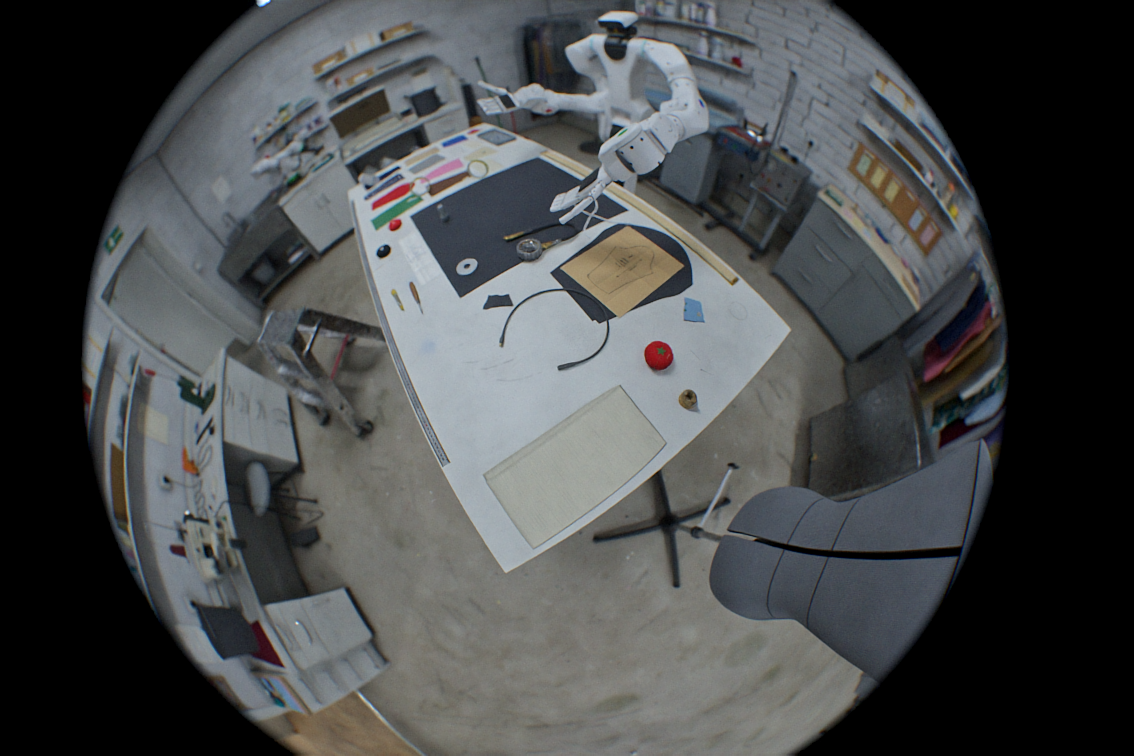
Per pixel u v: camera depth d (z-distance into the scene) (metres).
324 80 1.187
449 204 0.957
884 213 0.735
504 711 0.758
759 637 0.786
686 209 2.127
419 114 1.941
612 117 0.916
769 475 1.221
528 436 0.582
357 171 2.301
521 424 0.594
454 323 0.716
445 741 0.554
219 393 0.893
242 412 1.073
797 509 0.364
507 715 0.740
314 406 1.443
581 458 0.549
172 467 0.520
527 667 0.926
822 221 1.078
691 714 0.584
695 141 1.559
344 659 0.654
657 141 0.440
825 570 0.197
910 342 0.734
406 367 0.678
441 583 1.169
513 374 0.642
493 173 1.029
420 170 1.152
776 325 0.628
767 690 0.504
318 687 0.349
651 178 2.219
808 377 1.410
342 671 0.566
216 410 0.828
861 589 0.105
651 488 1.301
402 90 1.845
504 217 0.878
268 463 1.198
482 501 0.534
